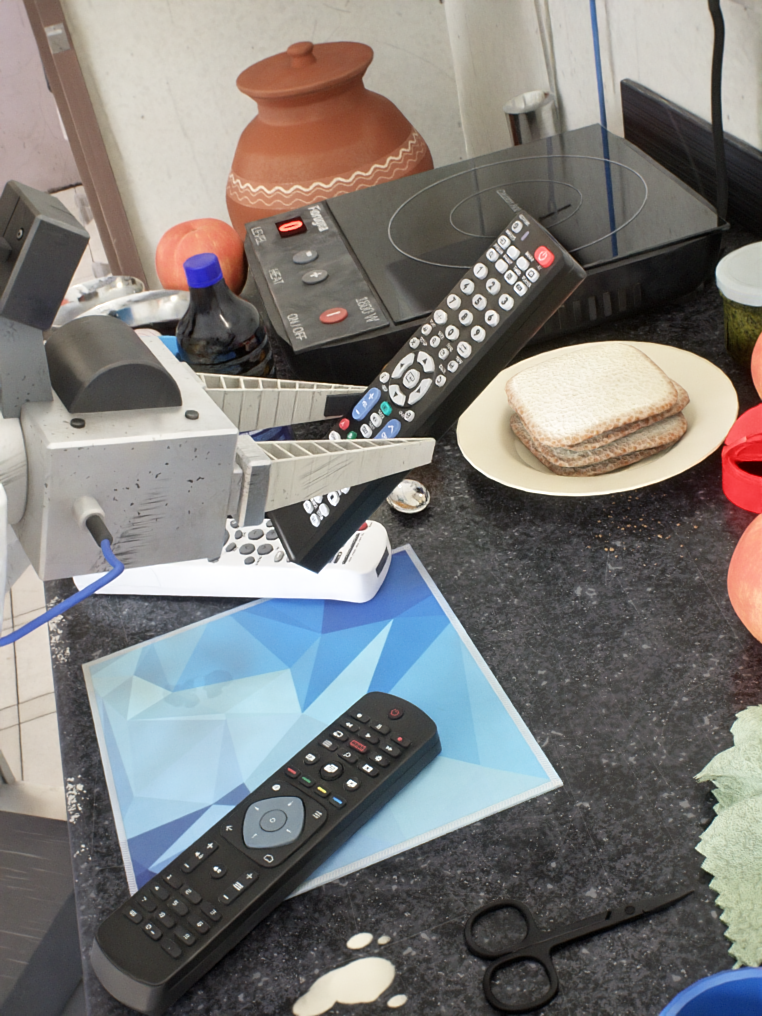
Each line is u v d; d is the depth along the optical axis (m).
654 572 0.755
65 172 4.237
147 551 0.543
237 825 0.626
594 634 0.722
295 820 0.620
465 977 0.560
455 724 0.684
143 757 0.710
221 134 1.774
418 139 1.543
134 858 0.651
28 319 0.493
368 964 0.575
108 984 0.576
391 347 0.946
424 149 1.543
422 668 0.724
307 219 1.140
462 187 1.128
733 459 0.793
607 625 0.726
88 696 0.764
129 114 1.726
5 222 0.496
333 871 0.620
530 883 0.594
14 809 1.731
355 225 1.105
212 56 1.719
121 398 0.528
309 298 1.007
